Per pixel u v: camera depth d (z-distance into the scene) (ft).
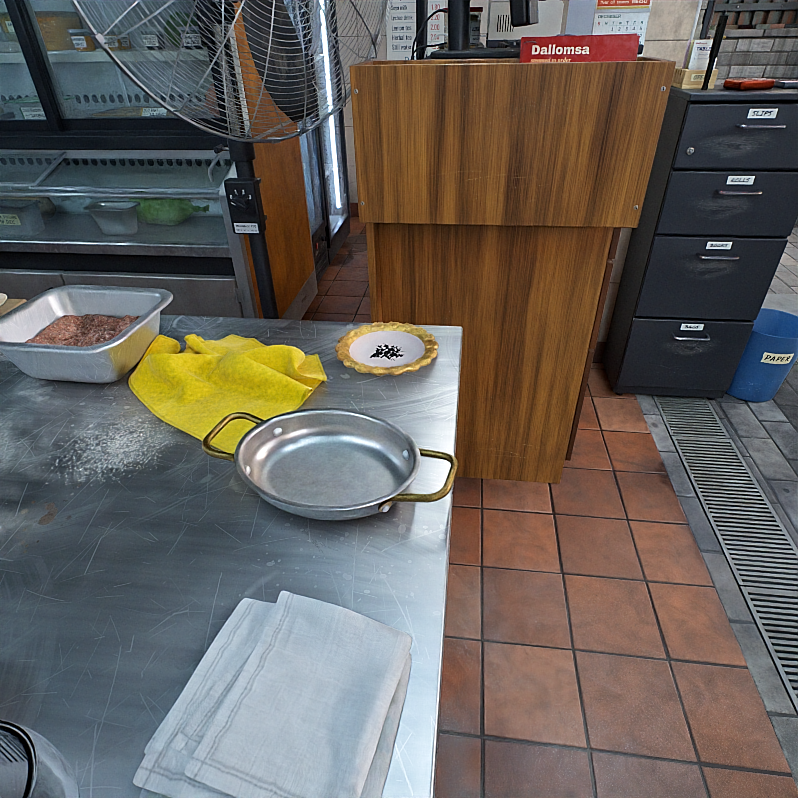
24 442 1.739
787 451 5.723
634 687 3.726
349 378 2.019
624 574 4.483
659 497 5.200
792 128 4.729
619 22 5.101
